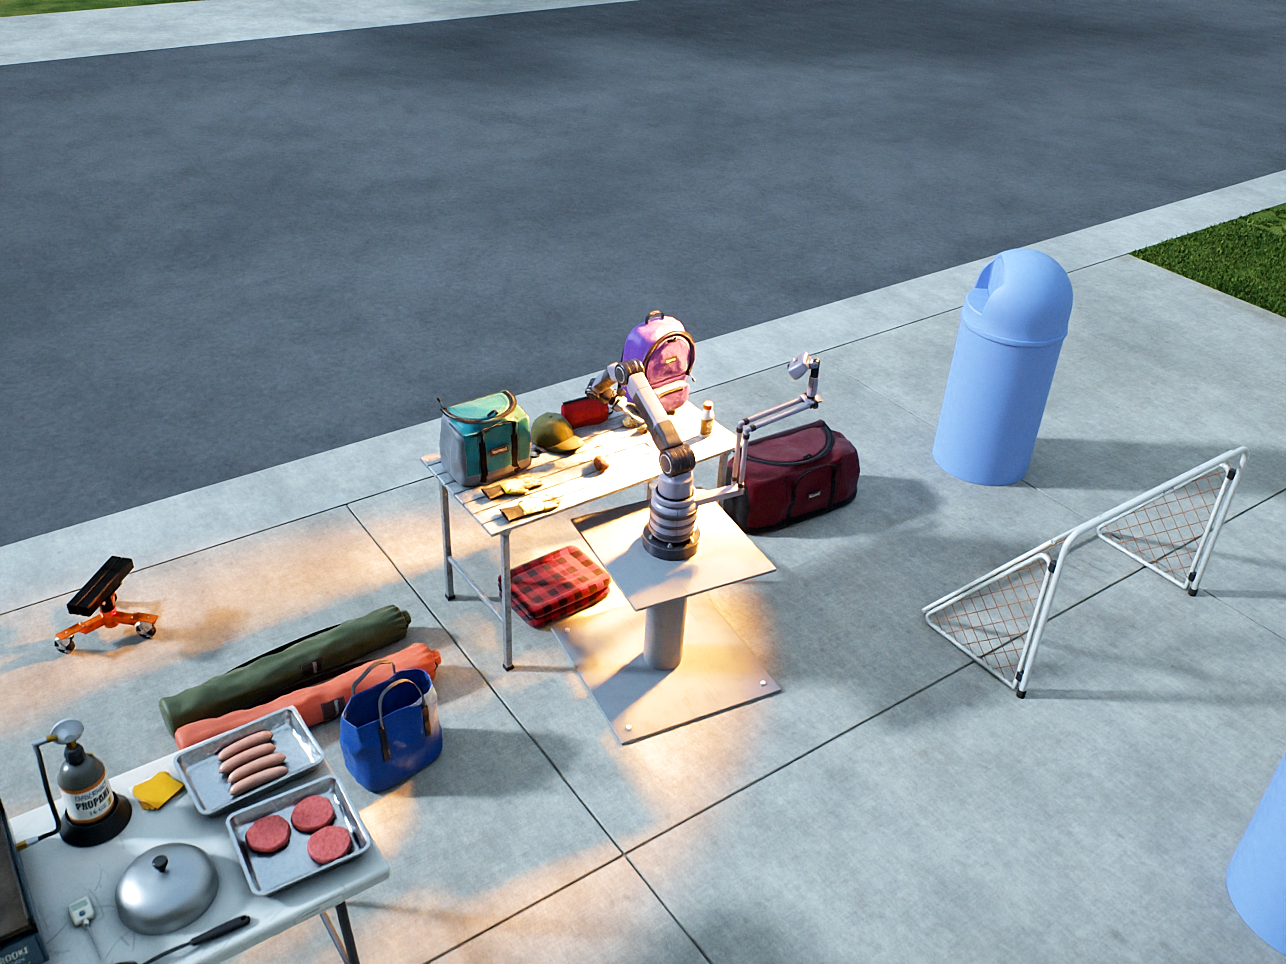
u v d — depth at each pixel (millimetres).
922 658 4339
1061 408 5996
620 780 3782
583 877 3470
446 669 4184
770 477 4849
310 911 2500
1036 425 5247
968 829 3672
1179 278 7512
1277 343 6755
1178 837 3680
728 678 4186
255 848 2594
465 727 3950
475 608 4473
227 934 2431
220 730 3722
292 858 2594
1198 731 4078
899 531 5018
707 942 3295
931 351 6483
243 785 2726
